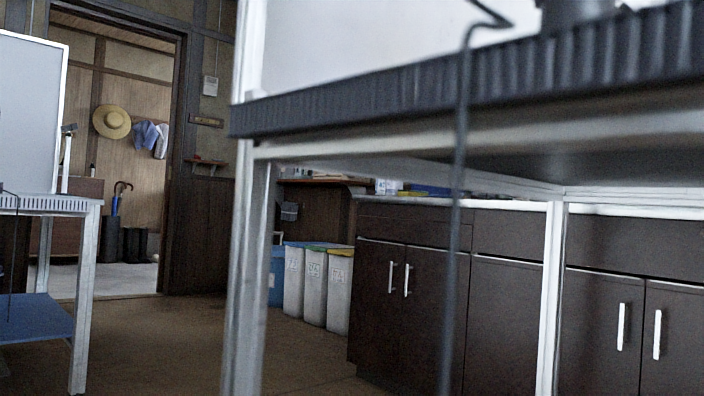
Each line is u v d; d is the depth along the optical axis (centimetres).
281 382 208.2
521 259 193.1
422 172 92.9
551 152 69.9
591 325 140.0
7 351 222.4
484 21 33.0
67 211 173.0
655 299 128.3
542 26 44.3
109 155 530.9
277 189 419.2
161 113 567.3
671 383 124.3
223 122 392.3
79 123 510.2
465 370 170.8
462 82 31.7
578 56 29.5
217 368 219.7
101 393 183.9
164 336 263.2
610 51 28.2
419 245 196.3
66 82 500.9
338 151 52.7
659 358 126.7
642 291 130.7
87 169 516.2
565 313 145.8
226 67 394.7
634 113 30.7
